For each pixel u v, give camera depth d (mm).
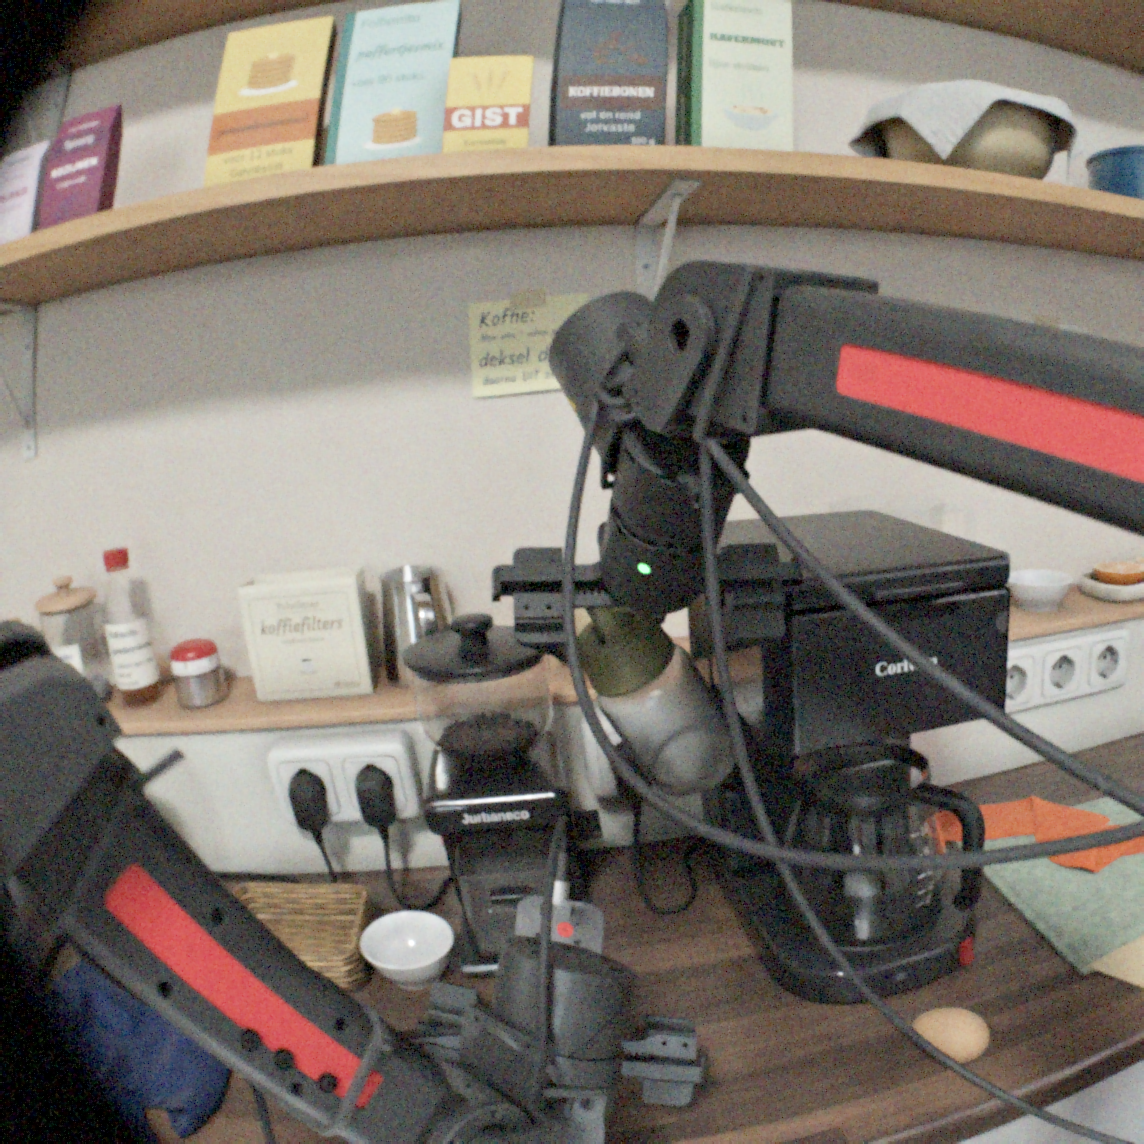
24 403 594
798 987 576
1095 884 714
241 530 746
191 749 631
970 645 560
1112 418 215
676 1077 399
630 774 265
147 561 701
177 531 714
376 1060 199
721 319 305
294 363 744
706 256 894
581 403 376
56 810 106
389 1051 205
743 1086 484
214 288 690
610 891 733
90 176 469
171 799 624
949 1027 494
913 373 257
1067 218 846
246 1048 154
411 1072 212
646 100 663
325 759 655
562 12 620
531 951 318
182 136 631
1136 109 1075
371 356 778
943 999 577
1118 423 214
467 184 603
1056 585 994
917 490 1034
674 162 636
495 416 840
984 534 1080
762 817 335
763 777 696
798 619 512
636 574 405
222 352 707
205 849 644
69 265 493
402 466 810
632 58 650
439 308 797
